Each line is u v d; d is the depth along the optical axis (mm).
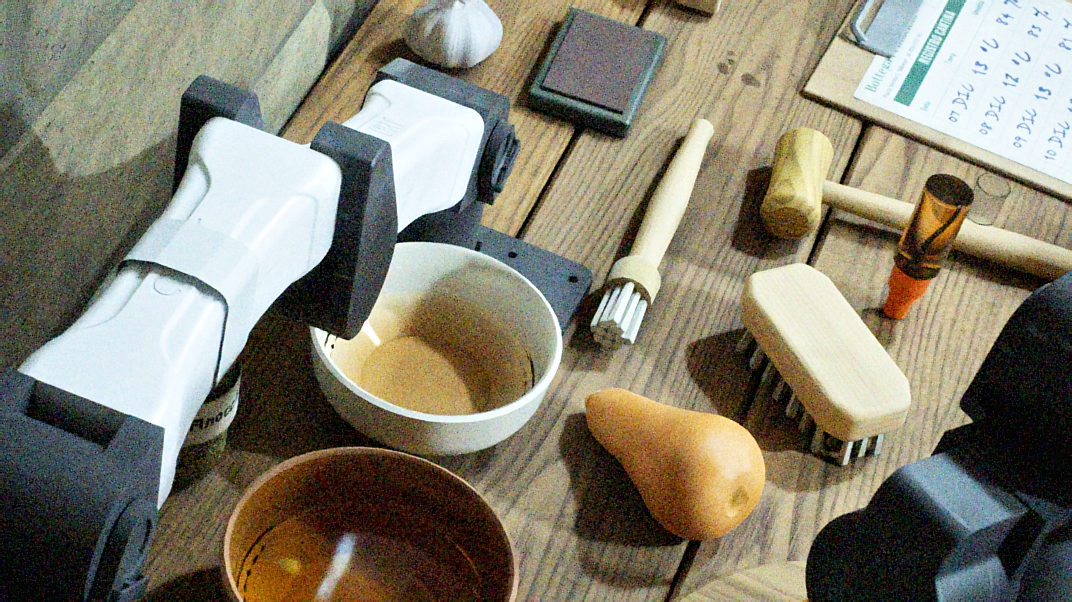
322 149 1066
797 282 1461
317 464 1281
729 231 1556
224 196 1036
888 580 864
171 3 1266
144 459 922
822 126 1648
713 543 1364
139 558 938
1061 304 887
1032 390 889
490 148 1377
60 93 1172
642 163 1589
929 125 1658
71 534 901
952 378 1493
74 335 962
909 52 1714
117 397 943
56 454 916
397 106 1316
